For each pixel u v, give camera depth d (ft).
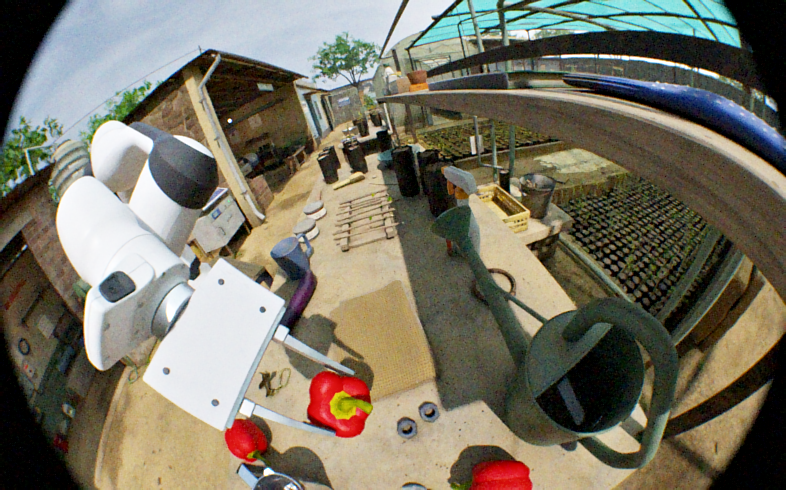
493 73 0.441
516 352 0.963
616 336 0.593
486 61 1.229
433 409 0.991
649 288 3.212
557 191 6.382
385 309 1.572
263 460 0.769
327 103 42.536
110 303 0.212
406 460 0.804
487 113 0.496
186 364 0.370
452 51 16.430
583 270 4.150
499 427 0.829
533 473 0.574
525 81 0.419
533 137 10.210
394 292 1.639
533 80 0.416
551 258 4.733
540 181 4.313
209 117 7.116
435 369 1.140
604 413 0.505
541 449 0.657
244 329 0.522
